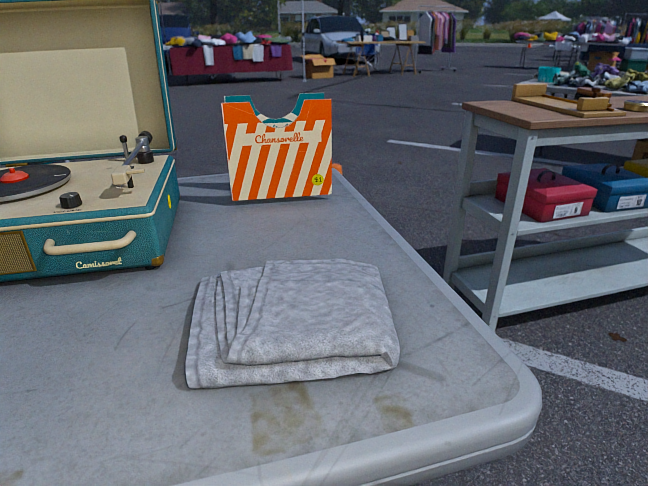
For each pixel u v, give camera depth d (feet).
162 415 1.147
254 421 1.131
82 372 1.291
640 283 5.394
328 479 1.002
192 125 16.493
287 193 2.526
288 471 1.000
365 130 15.364
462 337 1.434
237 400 1.197
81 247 1.618
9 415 1.137
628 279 5.484
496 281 4.653
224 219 2.337
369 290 1.521
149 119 2.512
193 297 1.660
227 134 2.311
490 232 7.688
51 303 1.623
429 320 1.520
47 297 1.660
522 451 3.682
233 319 1.403
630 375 4.466
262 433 1.097
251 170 2.426
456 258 5.567
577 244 6.218
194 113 18.886
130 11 2.326
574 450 3.672
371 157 12.158
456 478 3.469
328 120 2.368
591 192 4.554
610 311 5.505
